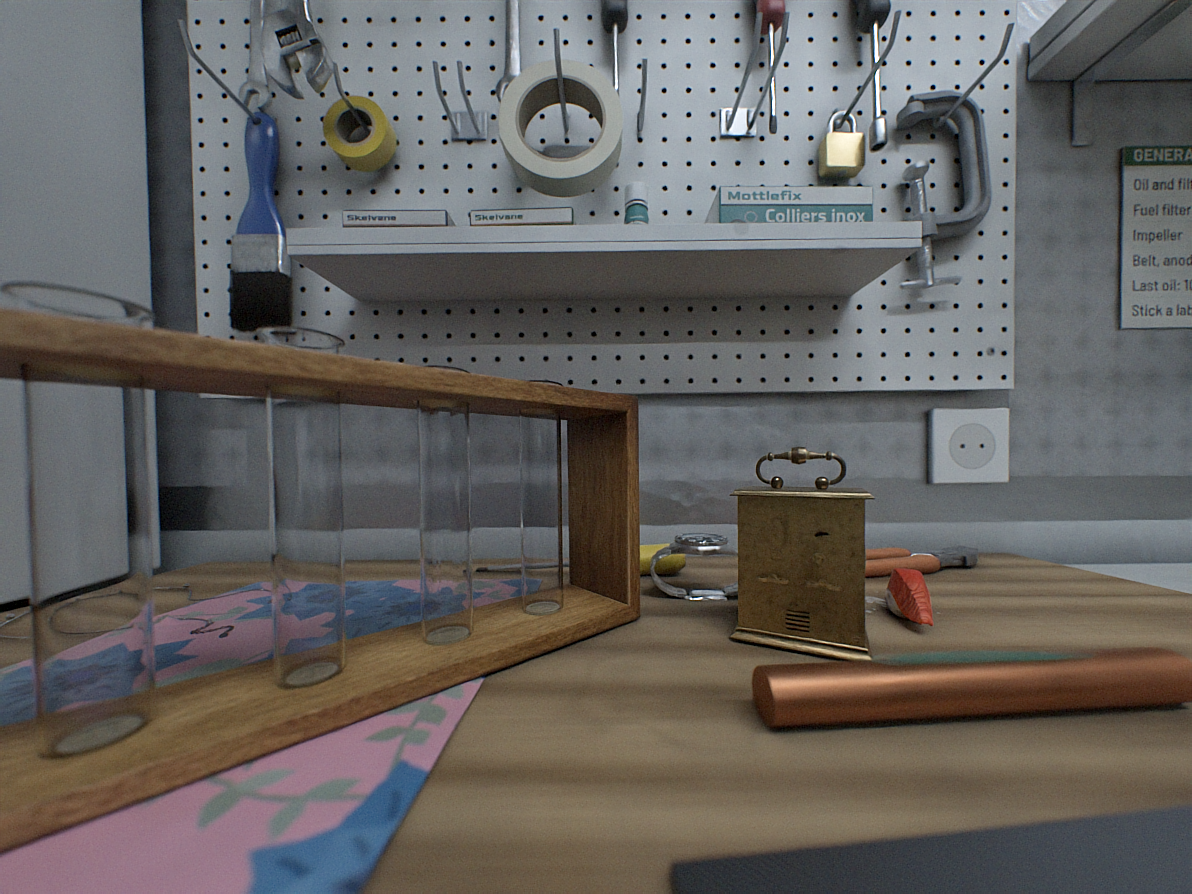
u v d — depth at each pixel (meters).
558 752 0.148
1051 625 0.256
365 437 0.458
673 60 0.426
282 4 0.354
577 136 0.427
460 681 0.191
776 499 0.228
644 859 0.108
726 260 0.350
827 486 0.231
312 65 0.350
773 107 0.397
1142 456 0.458
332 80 0.426
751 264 0.358
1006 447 0.447
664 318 0.431
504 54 0.426
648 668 0.208
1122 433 0.457
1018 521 0.459
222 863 0.106
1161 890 0.090
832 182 0.428
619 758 0.145
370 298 0.421
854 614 0.212
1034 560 0.419
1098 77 0.439
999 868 0.097
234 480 0.459
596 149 0.368
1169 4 0.370
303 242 0.333
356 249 0.333
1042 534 0.460
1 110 0.319
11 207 0.324
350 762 0.142
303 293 0.431
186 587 0.348
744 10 0.425
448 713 0.170
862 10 0.400
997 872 0.096
